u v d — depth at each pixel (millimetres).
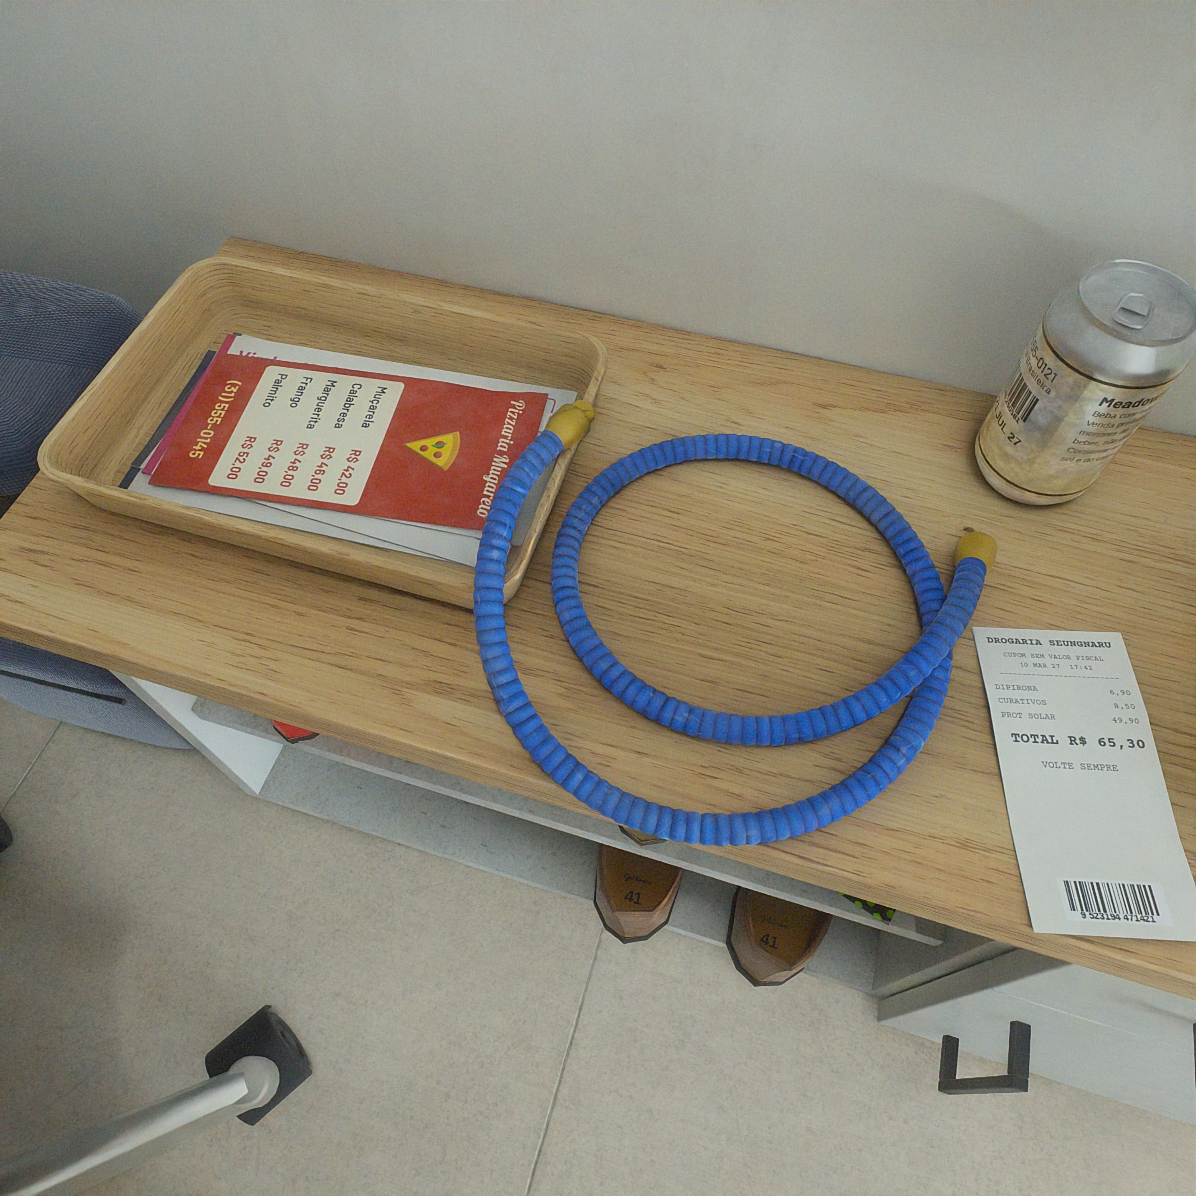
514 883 827
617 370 539
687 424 516
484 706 423
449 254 567
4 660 728
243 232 606
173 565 467
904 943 662
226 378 526
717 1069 745
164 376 525
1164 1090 600
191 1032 763
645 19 410
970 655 435
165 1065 750
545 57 439
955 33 377
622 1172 708
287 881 829
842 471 477
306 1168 711
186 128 545
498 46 442
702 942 798
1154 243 426
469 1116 729
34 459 523
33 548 473
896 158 429
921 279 480
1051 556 466
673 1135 721
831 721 400
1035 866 380
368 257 591
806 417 518
